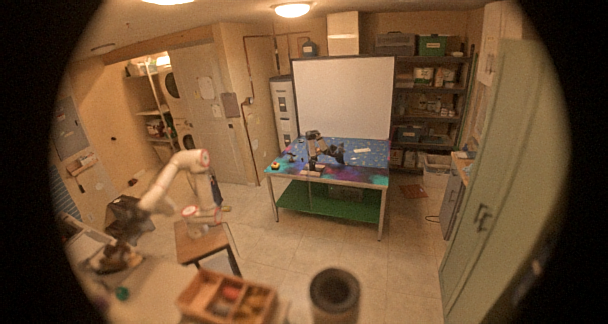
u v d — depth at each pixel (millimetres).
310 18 3085
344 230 2522
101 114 3170
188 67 2783
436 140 3167
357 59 2507
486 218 1110
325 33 3214
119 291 1014
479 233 1172
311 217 2751
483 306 973
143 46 2819
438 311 1637
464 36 2705
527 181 791
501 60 1012
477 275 1130
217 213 1563
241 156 3209
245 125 2985
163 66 3250
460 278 1346
